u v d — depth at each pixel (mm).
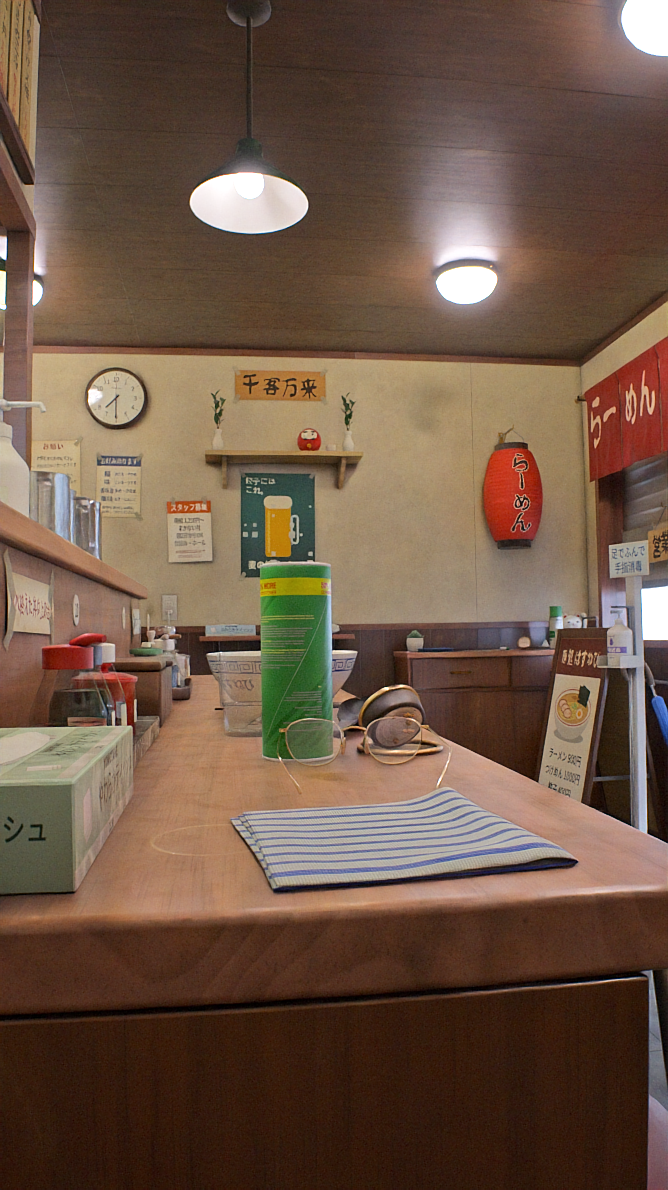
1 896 356
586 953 353
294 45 1919
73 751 458
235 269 3161
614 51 1938
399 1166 339
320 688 742
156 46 1909
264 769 696
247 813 501
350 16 1824
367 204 2684
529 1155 346
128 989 328
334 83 2064
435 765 703
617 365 3877
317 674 741
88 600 1197
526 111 2185
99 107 2137
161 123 2218
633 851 415
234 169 1645
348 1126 337
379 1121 339
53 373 3952
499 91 2099
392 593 4117
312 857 400
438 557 4154
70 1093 324
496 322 3751
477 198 2650
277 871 376
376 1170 338
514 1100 346
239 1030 333
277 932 337
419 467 4160
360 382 4140
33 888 359
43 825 360
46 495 1305
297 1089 335
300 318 3677
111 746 485
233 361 4064
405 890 361
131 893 361
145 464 3991
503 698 3854
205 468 4026
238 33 1873
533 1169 346
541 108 2171
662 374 3321
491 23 1847
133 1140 326
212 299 3446
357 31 1874
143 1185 326
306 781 636
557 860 396
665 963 358
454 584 4159
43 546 835
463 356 4207
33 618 838
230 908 341
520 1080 347
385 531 4125
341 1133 337
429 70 2016
